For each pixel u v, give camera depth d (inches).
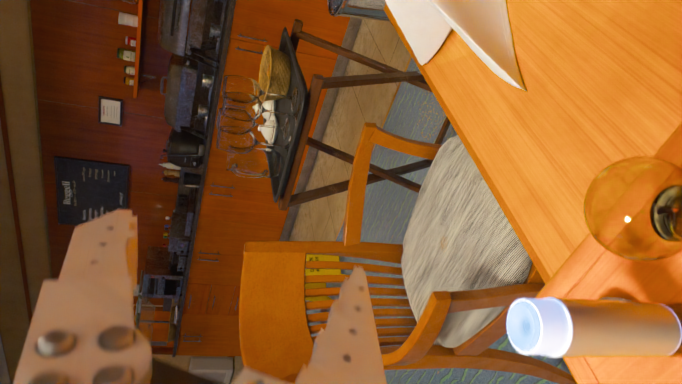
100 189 189.33
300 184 173.10
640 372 10.25
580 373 11.92
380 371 4.32
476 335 43.57
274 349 46.76
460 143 46.24
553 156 19.80
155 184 192.74
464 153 45.25
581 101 18.72
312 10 131.19
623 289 10.88
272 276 52.93
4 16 144.21
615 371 10.82
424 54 30.04
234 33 131.66
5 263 206.96
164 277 197.51
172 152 159.95
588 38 18.73
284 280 52.71
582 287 11.97
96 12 147.49
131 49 156.64
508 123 22.79
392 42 114.89
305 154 161.97
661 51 15.72
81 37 151.49
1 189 182.89
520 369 49.61
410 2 26.45
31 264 209.81
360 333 4.77
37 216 193.85
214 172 160.47
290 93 60.00
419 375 85.93
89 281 4.10
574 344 8.16
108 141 176.81
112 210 196.96
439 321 34.66
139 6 141.61
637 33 16.66
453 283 44.13
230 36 132.01
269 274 53.03
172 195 197.70
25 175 180.76
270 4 128.27
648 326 8.68
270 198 171.82
